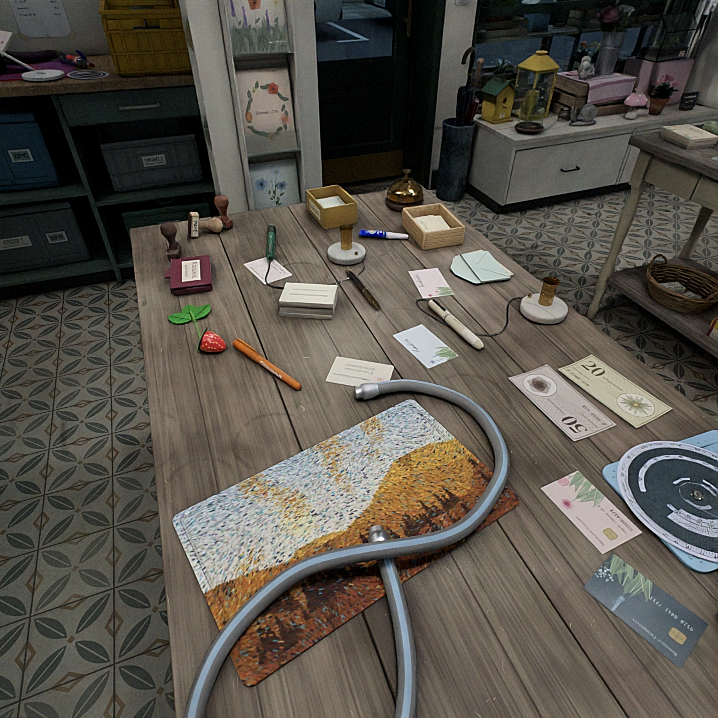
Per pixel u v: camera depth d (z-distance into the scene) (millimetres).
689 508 548
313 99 1215
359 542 521
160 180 2500
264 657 442
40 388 2052
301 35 1130
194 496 567
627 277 2248
